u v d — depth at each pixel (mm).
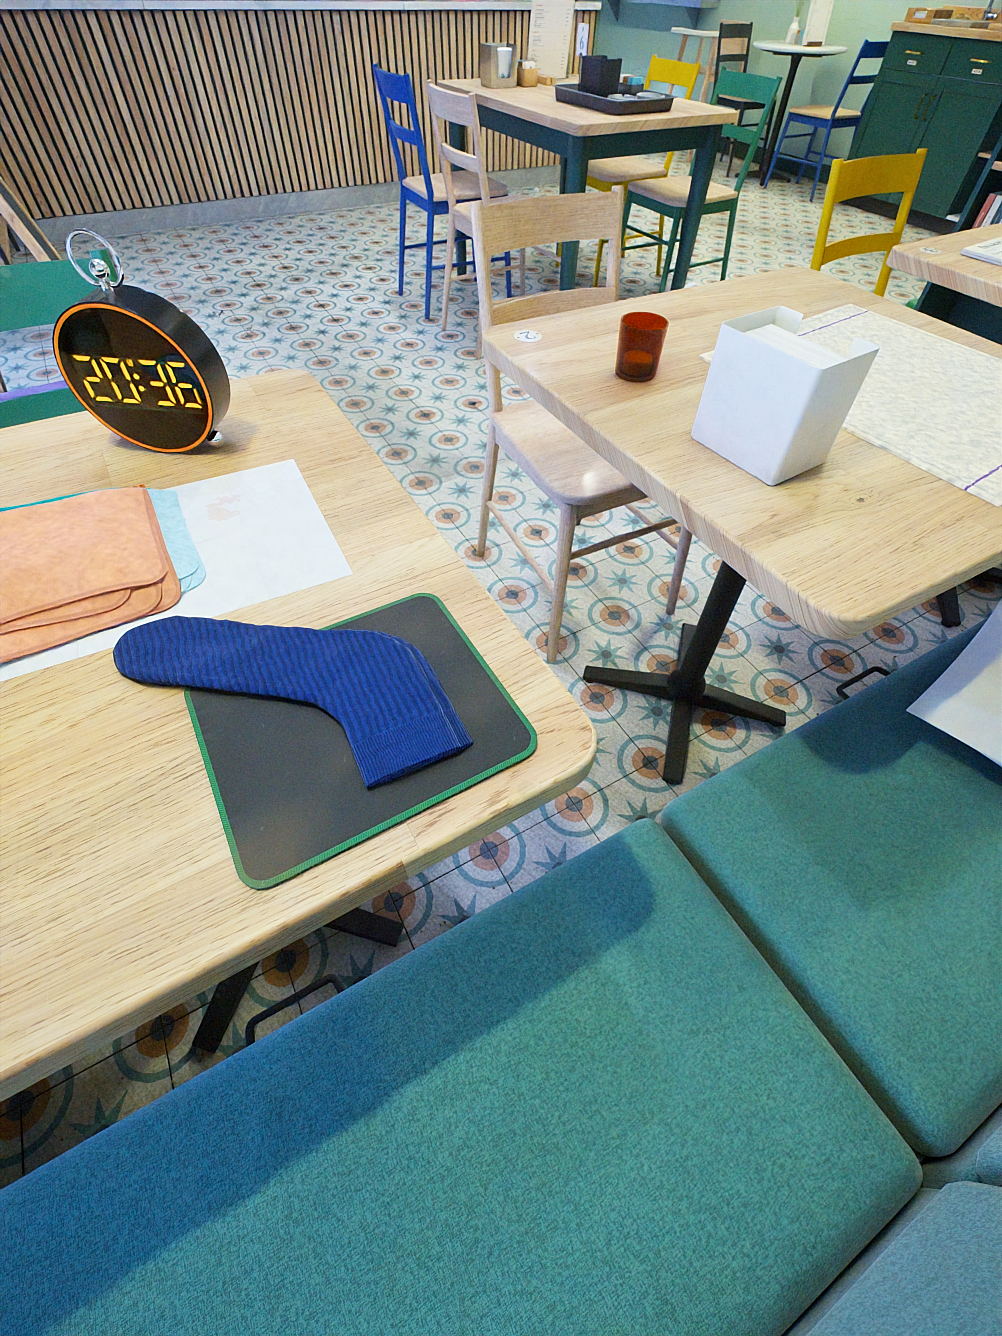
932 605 1610
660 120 2098
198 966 324
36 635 461
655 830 673
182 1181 472
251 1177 474
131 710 430
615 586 1628
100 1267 440
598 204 1174
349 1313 428
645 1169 483
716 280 3210
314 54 3349
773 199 4342
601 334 879
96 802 384
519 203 1115
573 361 818
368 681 436
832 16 4248
